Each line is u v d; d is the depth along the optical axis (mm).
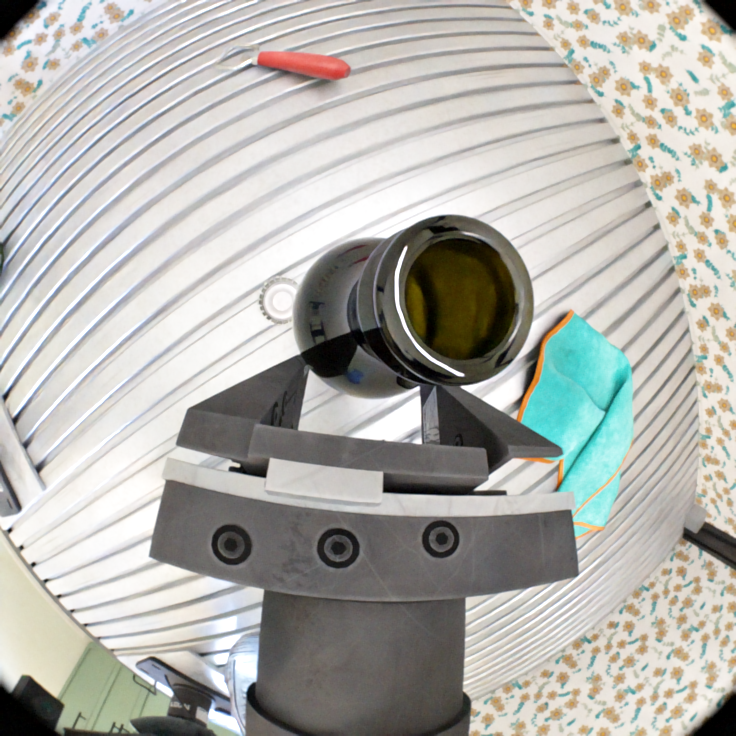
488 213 247
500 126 227
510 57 219
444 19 208
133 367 209
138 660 227
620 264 259
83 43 124
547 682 293
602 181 248
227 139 199
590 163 244
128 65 164
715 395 272
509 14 210
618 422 247
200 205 214
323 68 179
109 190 187
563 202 243
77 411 203
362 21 195
